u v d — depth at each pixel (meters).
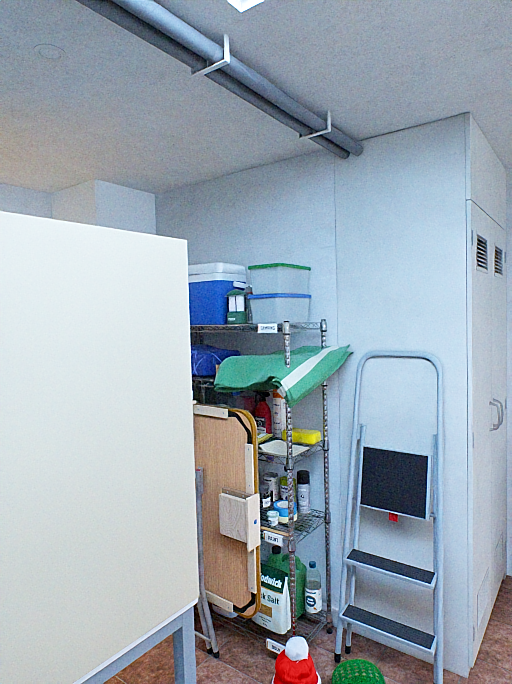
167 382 1.285
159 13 1.103
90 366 1.096
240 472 2.011
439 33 1.301
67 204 2.707
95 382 1.107
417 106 1.761
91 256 1.096
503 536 2.570
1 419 0.938
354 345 2.154
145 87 1.561
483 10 1.204
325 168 2.190
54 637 1.029
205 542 2.168
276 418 2.262
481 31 1.296
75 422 1.067
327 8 1.183
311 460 2.322
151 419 1.241
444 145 1.873
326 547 2.217
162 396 1.271
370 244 2.081
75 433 1.067
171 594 1.301
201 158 2.272
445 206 1.884
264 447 2.051
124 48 1.333
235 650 2.136
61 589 1.042
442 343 1.920
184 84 1.549
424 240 1.940
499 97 1.702
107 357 1.133
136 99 1.645
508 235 2.587
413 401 2.004
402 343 2.019
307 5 1.169
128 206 2.729
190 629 1.382
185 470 1.340
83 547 1.085
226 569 2.091
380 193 2.041
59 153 2.148
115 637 1.155
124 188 2.705
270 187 2.380
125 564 1.178
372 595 2.167
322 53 1.387
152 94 1.612
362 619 1.971
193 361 2.249
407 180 1.968
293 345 2.349
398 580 2.087
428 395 1.965
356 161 2.099
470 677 1.936
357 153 2.068
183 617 1.359
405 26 1.265
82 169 2.384
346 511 2.080
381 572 1.924
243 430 1.989
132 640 1.196
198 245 2.697
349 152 2.109
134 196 2.765
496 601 2.442
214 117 1.811
